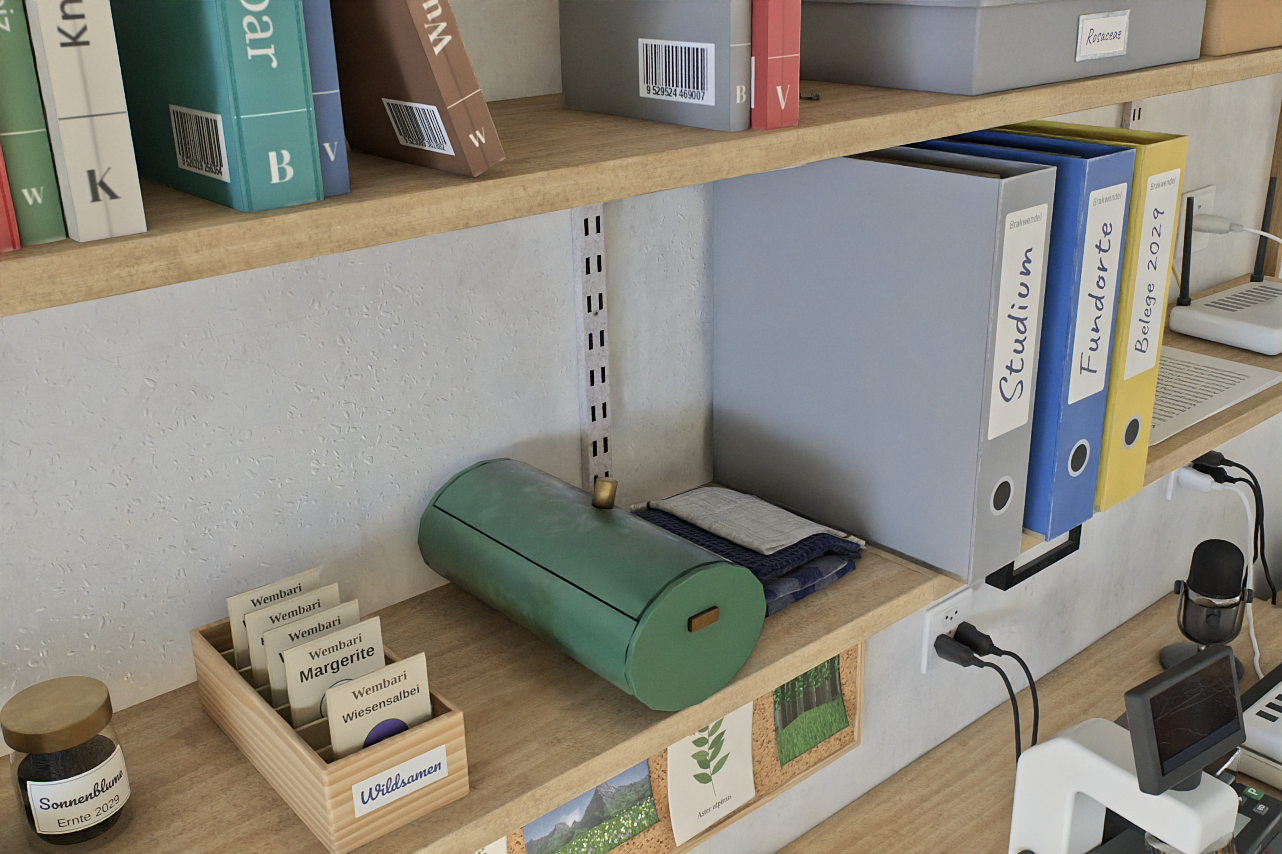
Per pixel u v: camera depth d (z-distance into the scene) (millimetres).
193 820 758
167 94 611
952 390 967
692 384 1173
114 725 850
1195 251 1745
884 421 1025
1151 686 1097
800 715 1401
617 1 819
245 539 912
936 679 1603
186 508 876
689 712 856
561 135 774
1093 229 987
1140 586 1930
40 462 802
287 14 567
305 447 924
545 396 1061
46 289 514
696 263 1135
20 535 806
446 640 943
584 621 836
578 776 800
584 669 903
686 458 1193
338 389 930
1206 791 1136
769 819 1440
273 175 582
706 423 1199
